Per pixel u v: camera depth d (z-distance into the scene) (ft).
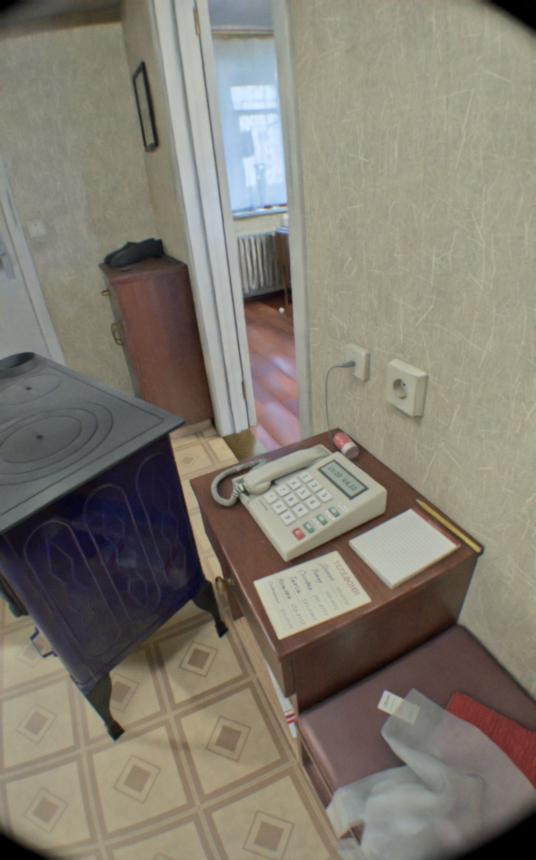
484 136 1.480
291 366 9.594
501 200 1.517
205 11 4.408
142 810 2.870
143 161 6.853
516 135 1.360
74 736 3.397
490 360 1.816
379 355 2.565
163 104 4.852
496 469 1.959
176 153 5.100
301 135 2.588
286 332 11.565
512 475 1.875
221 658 3.963
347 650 2.085
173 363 6.728
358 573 2.118
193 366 6.893
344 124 2.188
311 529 2.231
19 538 2.299
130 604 3.123
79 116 6.159
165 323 6.386
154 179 6.548
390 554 2.160
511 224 1.514
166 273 6.036
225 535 2.442
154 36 4.410
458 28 1.366
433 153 1.732
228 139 12.346
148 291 6.072
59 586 2.592
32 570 2.413
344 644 2.039
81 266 7.220
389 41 1.697
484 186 1.564
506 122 1.375
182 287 6.246
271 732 3.333
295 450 3.090
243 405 7.212
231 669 3.857
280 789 2.947
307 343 3.346
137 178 6.941
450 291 1.910
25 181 6.276
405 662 2.323
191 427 7.480
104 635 3.002
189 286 6.282
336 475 2.515
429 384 2.232
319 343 3.212
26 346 7.436
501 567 2.089
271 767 3.095
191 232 5.610
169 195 5.983
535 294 1.517
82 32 5.582
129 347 6.332
